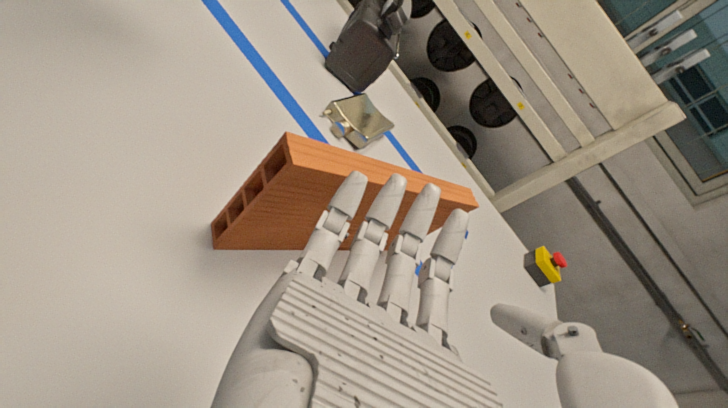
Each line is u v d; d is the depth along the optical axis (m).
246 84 0.426
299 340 0.069
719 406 1.534
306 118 0.481
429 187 0.173
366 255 0.145
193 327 0.242
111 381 0.197
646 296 1.564
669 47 0.785
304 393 0.060
